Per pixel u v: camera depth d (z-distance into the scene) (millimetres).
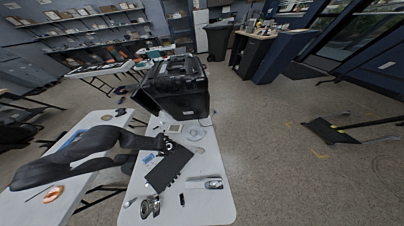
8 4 2552
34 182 240
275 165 953
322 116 1213
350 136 988
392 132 1052
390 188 762
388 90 1384
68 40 3417
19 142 970
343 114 1273
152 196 466
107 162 468
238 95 1789
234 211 402
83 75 1575
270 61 1495
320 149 1010
